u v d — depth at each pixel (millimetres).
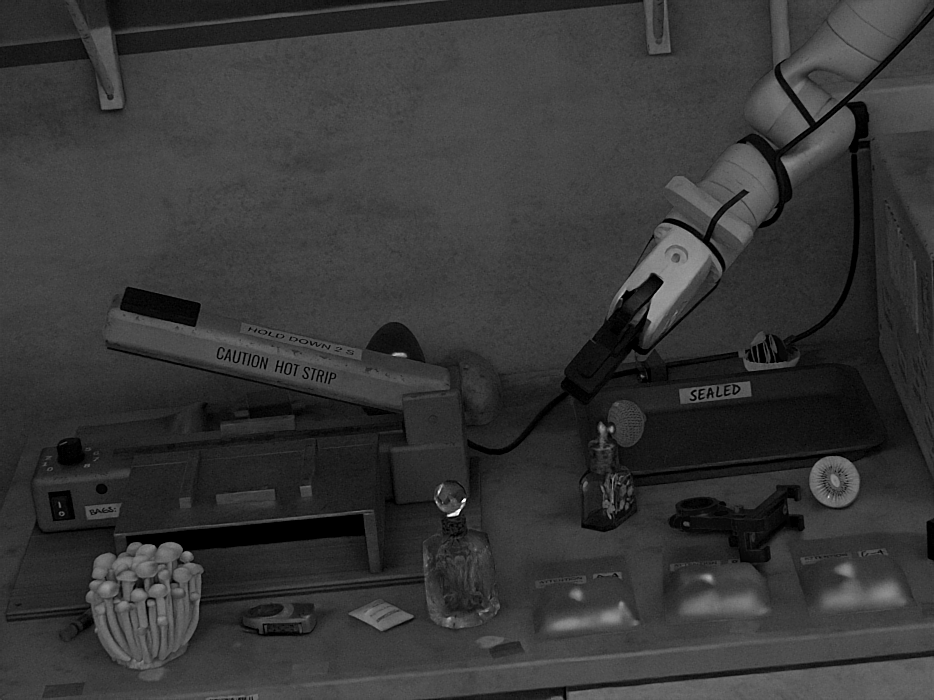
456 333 3044
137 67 2919
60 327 3037
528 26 2905
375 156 2961
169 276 3014
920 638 2387
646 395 2886
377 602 2516
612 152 2962
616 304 2325
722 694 2433
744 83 2932
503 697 2452
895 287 2779
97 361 3053
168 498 2616
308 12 2896
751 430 2817
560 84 2931
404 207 2984
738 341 3051
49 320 3033
